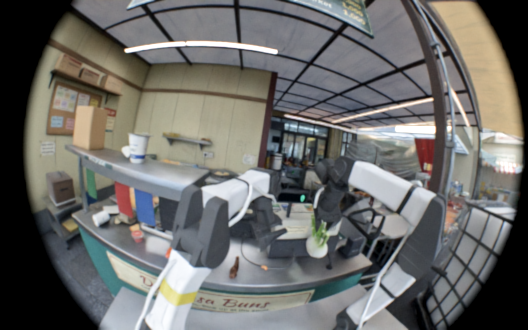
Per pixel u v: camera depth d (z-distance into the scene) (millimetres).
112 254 258
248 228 647
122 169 275
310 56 1760
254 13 1051
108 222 340
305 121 6326
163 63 2074
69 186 428
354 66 1697
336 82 2403
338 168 322
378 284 142
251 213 698
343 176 309
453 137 242
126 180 356
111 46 880
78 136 243
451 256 338
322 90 2977
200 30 1295
